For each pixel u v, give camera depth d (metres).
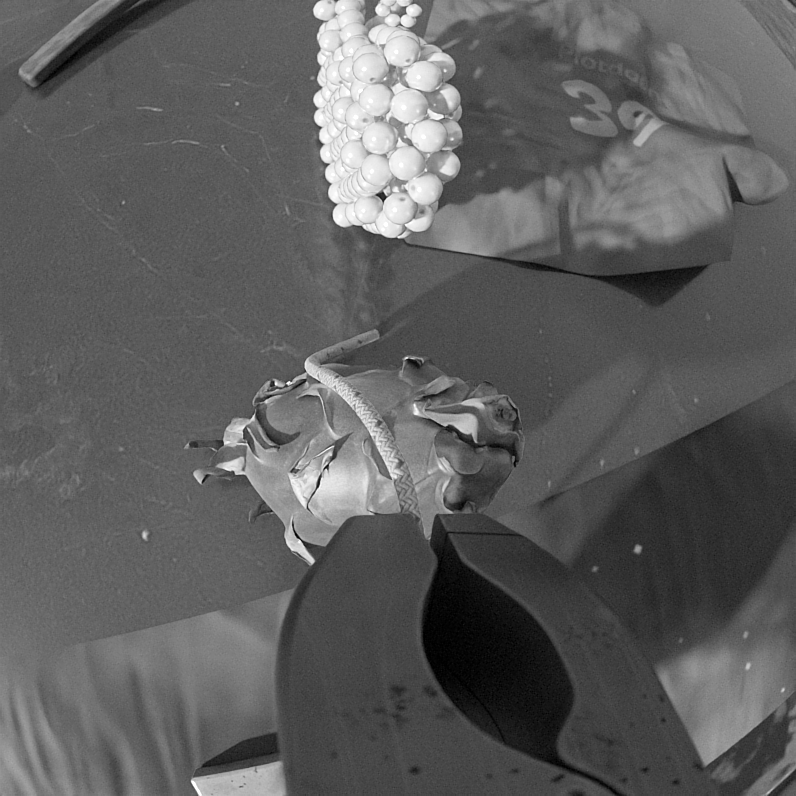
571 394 0.289
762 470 0.302
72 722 0.226
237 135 0.293
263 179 0.289
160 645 0.243
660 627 0.275
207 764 0.233
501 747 0.072
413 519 0.138
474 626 0.118
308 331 0.277
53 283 0.265
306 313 0.279
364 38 0.190
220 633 0.249
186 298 0.273
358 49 0.175
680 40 0.373
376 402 0.194
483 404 0.170
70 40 0.275
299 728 0.073
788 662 0.282
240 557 0.254
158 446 0.258
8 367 0.253
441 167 0.191
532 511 0.278
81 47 0.295
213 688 0.243
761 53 0.403
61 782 0.215
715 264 0.321
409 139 0.223
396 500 0.186
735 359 0.310
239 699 0.243
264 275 0.280
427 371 0.211
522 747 0.099
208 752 0.235
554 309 0.297
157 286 0.272
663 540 0.285
